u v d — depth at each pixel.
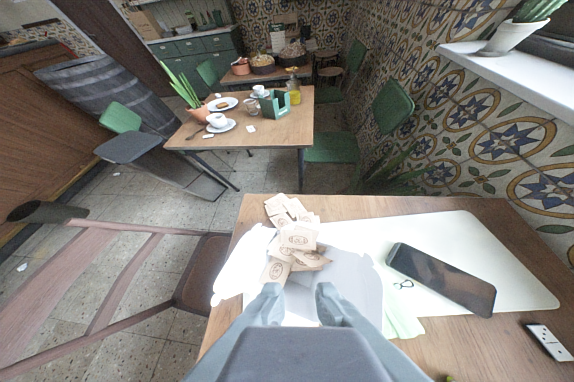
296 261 0.278
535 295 0.243
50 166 1.368
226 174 1.455
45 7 1.789
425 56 0.625
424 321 0.243
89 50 2.200
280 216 0.377
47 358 0.280
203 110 0.647
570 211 0.282
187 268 0.591
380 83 0.984
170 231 0.499
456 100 0.496
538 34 0.427
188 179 0.924
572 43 0.355
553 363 0.205
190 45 1.793
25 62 1.229
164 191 1.417
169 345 0.768
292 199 0.401
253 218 0.389
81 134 1.557
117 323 0.381
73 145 1.498
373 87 1.080
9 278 1.084
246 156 1.579
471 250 0.290
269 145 0.562
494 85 0.398
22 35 2.070
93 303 0.924
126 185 1.529
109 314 0.370
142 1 1.592
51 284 0.298
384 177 0.682
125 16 1.825
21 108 1.221
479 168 0.428
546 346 0.210
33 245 1.228
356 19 1.461
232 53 1.847
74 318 0.888
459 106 0.486
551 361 0.207
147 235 1.160
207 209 1.238
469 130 0.455
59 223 1.231
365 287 0.154
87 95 1.128
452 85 0.510
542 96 0.298
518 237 0.297
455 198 0.358
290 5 1.661
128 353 0.768
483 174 0.418
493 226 0.313
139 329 0.821
